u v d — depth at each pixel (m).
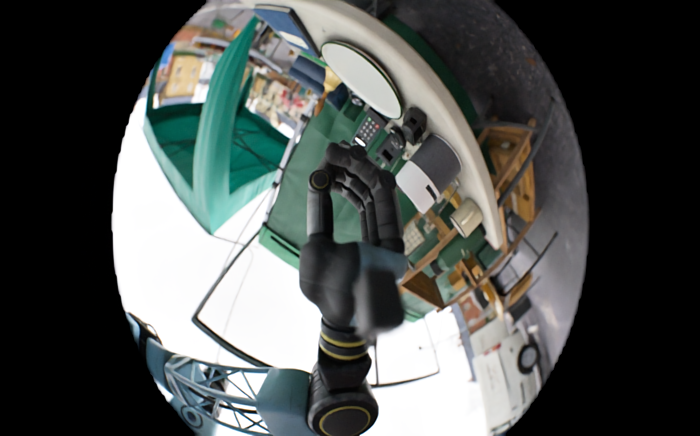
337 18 0.089
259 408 0.051
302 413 0.061
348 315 0.091
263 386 0.077
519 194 0.416
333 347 0.096
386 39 0.104
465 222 0.270
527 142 0.227
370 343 0.052
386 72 0.170
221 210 0.915
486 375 1.165
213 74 0.269
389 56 0.124
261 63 0.838
